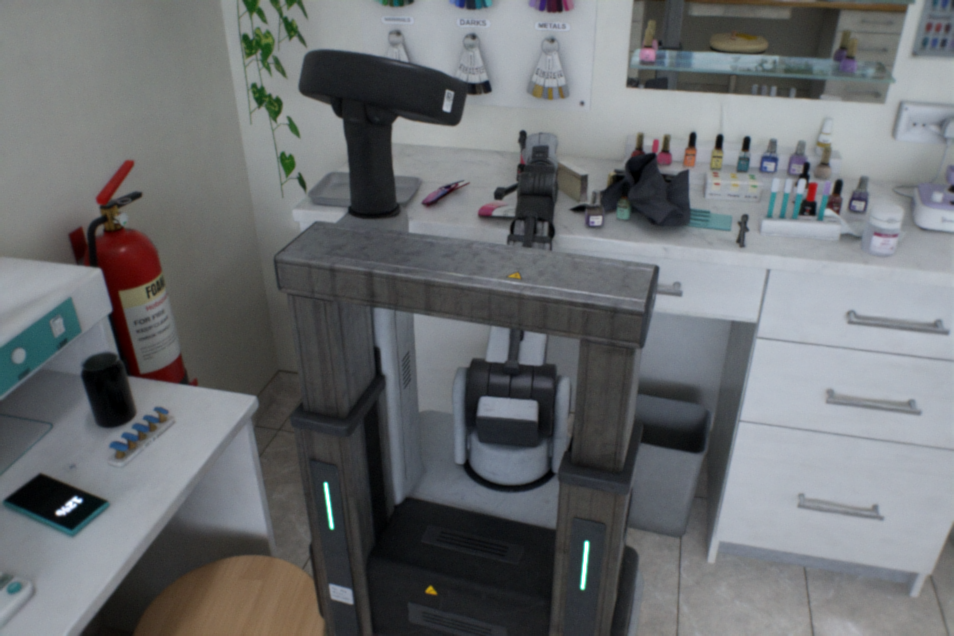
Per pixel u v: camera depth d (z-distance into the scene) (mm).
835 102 1795
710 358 2181
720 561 1998
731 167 1847
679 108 1886
